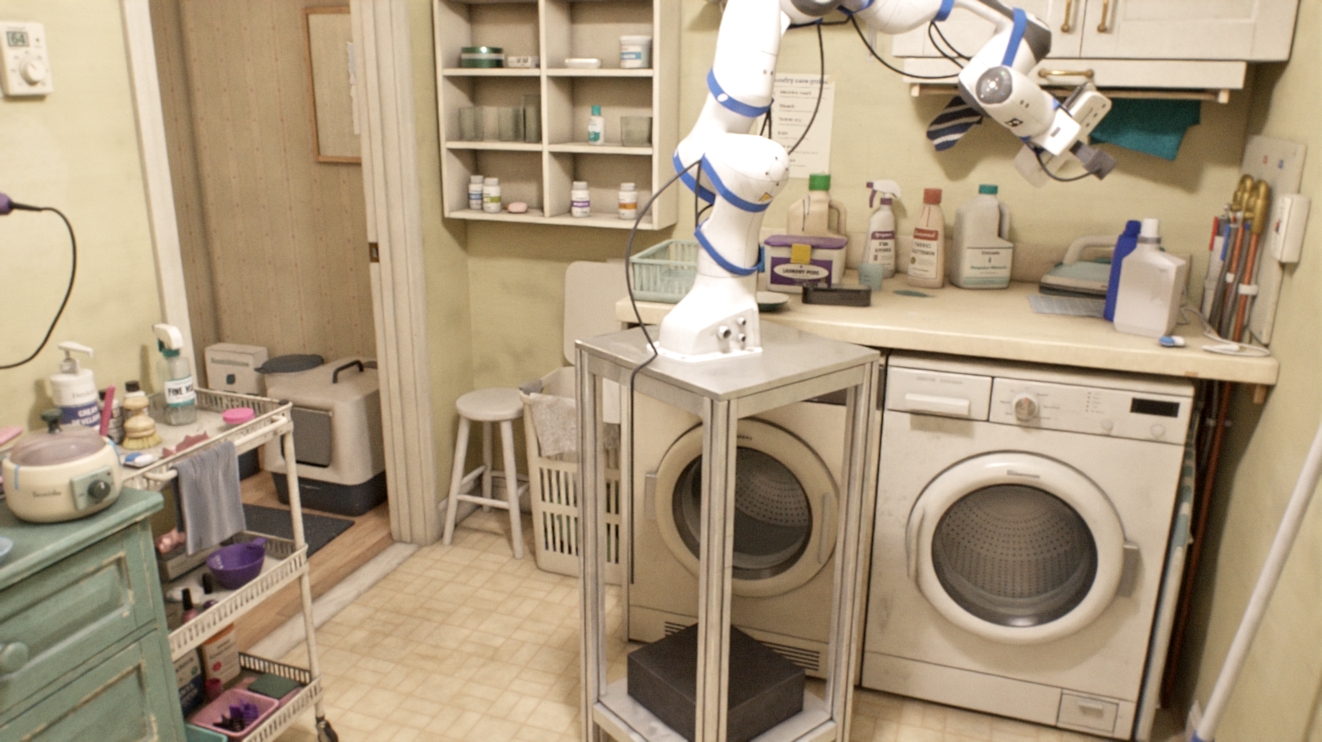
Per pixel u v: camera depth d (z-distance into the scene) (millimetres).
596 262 2901
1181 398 1888
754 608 2352
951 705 2268
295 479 1919
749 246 1707
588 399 1841
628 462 2372
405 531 3019
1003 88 1642
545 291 3014
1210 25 1957
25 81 1600
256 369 3556
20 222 1647
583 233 2916
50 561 1260
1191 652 2219
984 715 2232
